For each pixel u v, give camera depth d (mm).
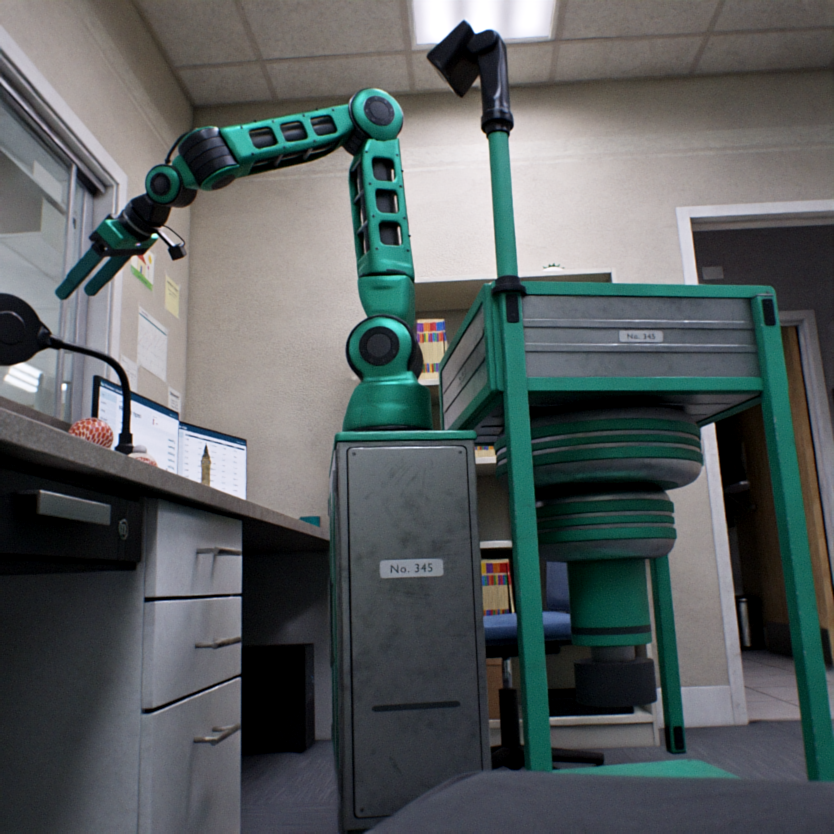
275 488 3193
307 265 3385
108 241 1362
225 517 1497
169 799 1151
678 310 1206
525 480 1096
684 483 1321
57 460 854
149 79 3048
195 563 1318
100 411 2161
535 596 1064
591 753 2172
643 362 1180
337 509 1120
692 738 2710
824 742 1075
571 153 3427
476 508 1134
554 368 1158
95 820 1082
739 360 1202
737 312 1219
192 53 3205
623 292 1196
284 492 3188
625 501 1245
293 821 1928
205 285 3391
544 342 1165
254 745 2742
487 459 2832
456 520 1123
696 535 3067
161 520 1179
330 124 1442
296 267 3385
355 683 1058
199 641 1317
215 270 3403
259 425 3251
